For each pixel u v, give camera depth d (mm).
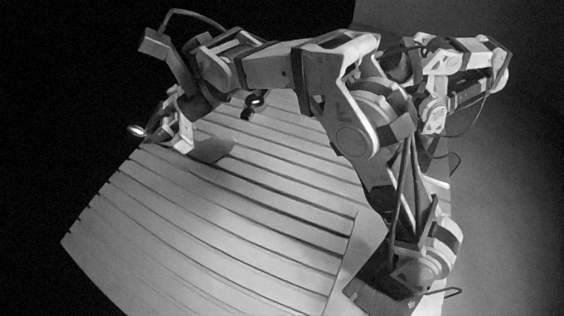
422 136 504
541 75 2411
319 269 388
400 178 197
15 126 273
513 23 2250
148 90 609
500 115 2160
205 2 671
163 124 361
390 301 320
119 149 574
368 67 229
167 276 368
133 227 427
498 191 1449
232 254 404
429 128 490
